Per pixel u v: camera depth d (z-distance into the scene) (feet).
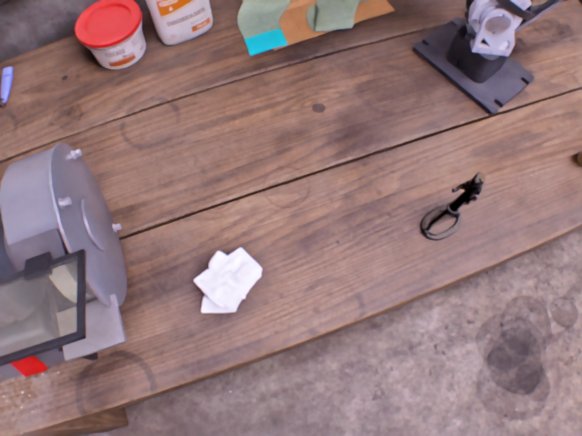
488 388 4.445
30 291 1.436
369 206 2.052
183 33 2.396
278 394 4.482
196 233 2.013
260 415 4.401
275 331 1.837
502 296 4.833
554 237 1.987
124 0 2.297
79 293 1.051
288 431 4.335
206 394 4.488
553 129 2.214
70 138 2.234
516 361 4.542
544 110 2.263
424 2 2.590
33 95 2.360
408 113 2.256
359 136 2.204
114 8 2.304
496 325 4.707
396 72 2.365
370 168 2.130
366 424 4.346
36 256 1.162
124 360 1.793
